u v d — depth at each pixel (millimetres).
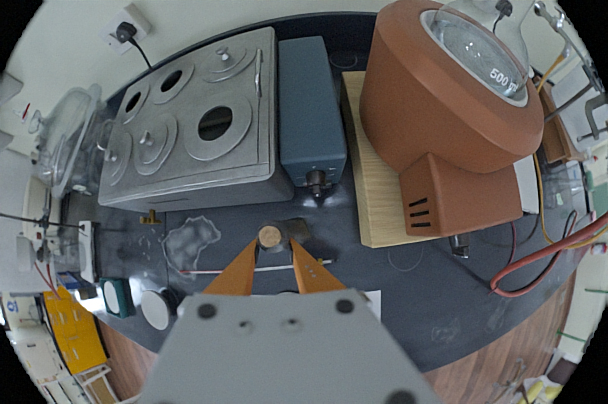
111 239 344
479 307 216
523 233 218
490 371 671
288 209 295
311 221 288
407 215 186
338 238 278
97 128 405
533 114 62
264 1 222
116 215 352
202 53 213
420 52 82
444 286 239
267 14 253
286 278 278
